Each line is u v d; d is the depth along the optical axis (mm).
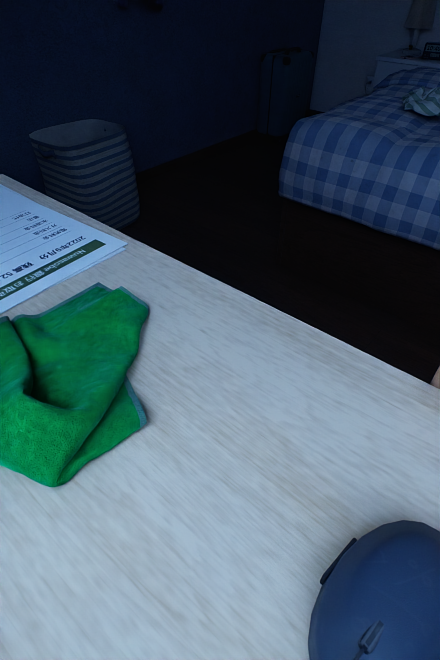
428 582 185
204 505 245
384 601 179
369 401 306
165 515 240
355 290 1569
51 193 1832
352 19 2951
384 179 1235
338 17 3001
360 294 1563
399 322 1491
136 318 356
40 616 202
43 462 246
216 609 206
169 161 2506
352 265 1521
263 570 219
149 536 231
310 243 1591
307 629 200
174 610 205
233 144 2899
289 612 205
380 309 1541
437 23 2661
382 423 291
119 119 2117
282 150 2858
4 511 240
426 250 1317
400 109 1428
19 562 220
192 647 194
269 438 281
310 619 203
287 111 2828
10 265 431
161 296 398
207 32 2309
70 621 201
